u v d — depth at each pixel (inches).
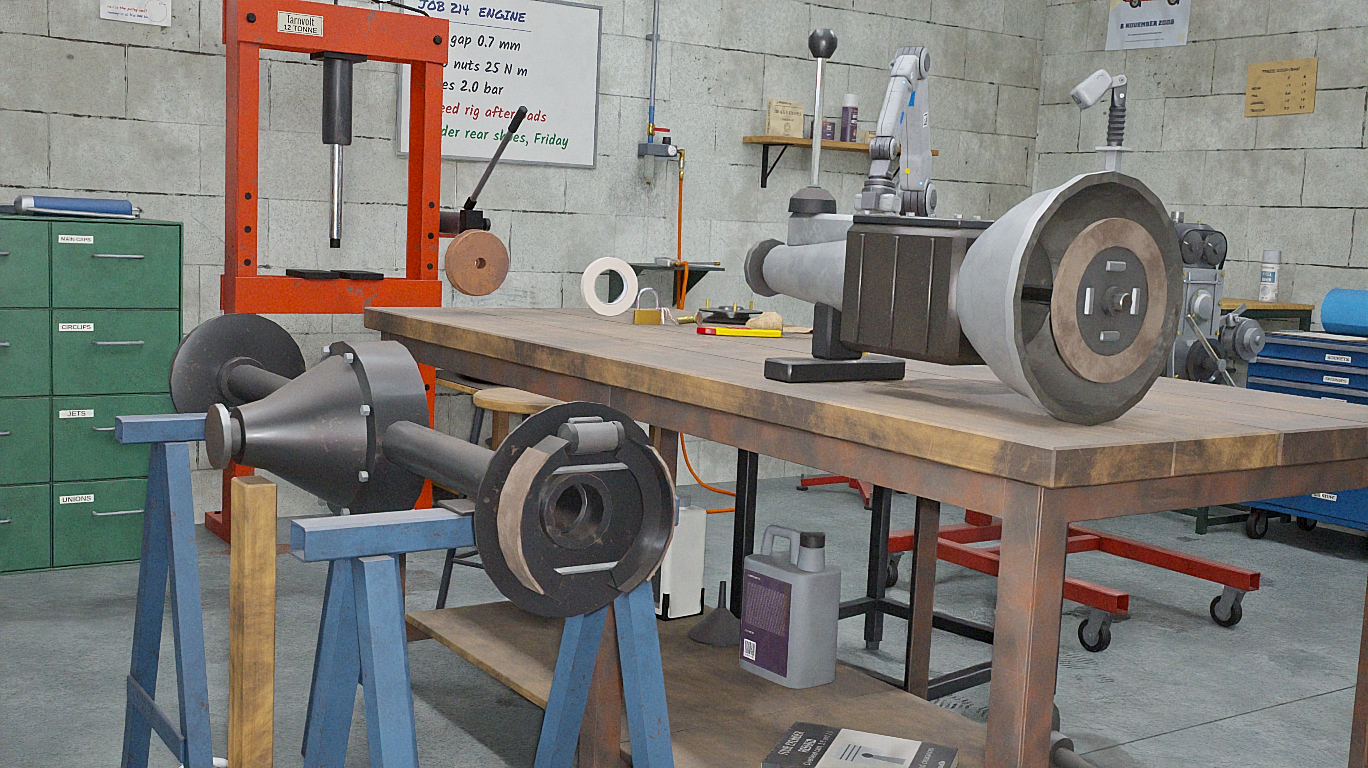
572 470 60.48
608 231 215.42
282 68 185.18
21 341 155.37
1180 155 238.48
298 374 103.31
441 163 199.04
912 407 69.53
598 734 92.14
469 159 200.56
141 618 96.53
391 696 62.55
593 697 92.06
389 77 193.34
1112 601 144.29
